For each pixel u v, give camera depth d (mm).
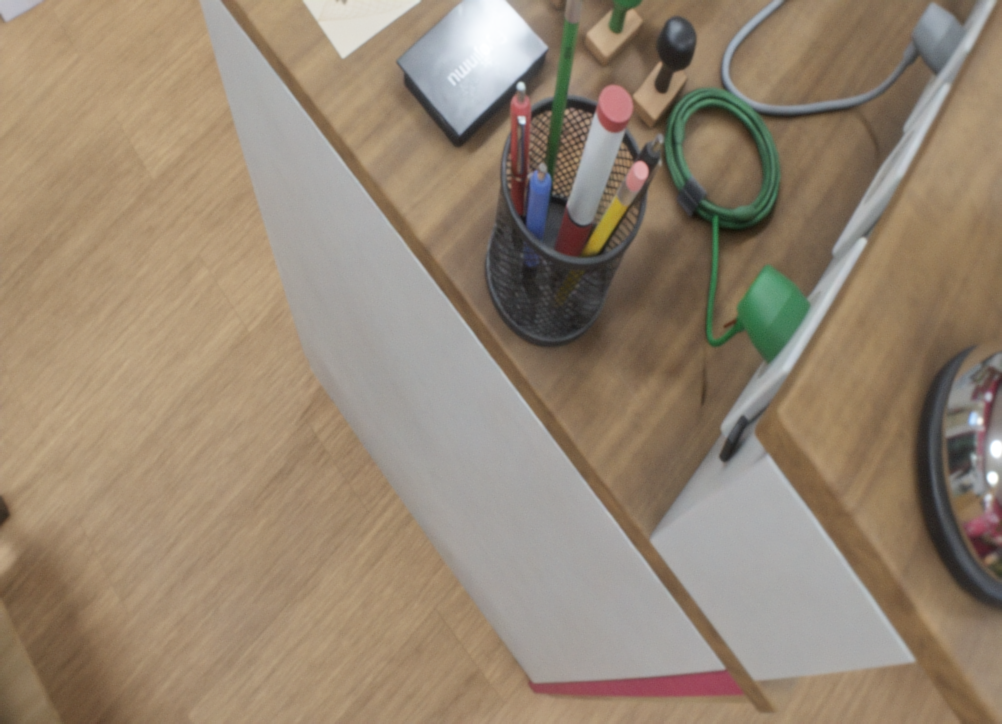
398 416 876
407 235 500
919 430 254
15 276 1450
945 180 295
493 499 705
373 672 1261
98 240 1481
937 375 259
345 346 919
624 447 449
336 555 1319
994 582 228
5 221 1487
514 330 464
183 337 1427
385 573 1313
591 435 451
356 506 1347
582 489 482
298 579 1303
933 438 245
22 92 1588
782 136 523
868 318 272
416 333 614
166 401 1388
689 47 466
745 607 367
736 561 349
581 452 449
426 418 756
